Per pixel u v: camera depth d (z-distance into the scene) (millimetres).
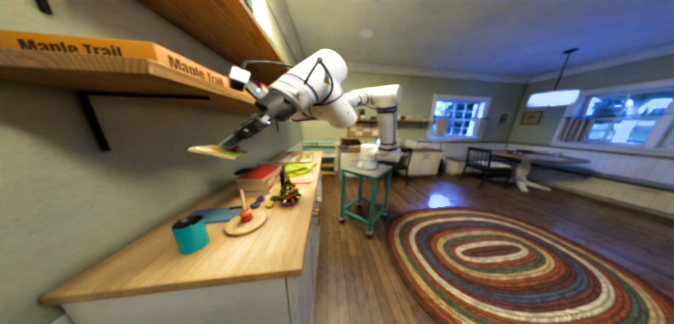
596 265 1033
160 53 217
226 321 312
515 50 1976
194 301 285
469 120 3252
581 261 1062
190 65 264
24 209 229
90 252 293
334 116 420
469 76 2859
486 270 980
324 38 1792
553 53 2034
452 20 1449
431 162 2669
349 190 2161
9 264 219
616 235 1339
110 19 321
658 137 1873
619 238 1303
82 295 247
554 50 1957
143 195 378
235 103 414
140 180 372
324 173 2787
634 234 1357
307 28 1613
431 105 2953
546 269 996
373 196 1128
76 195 277
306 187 684
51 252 252
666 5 1228
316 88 314
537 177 2600
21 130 227
